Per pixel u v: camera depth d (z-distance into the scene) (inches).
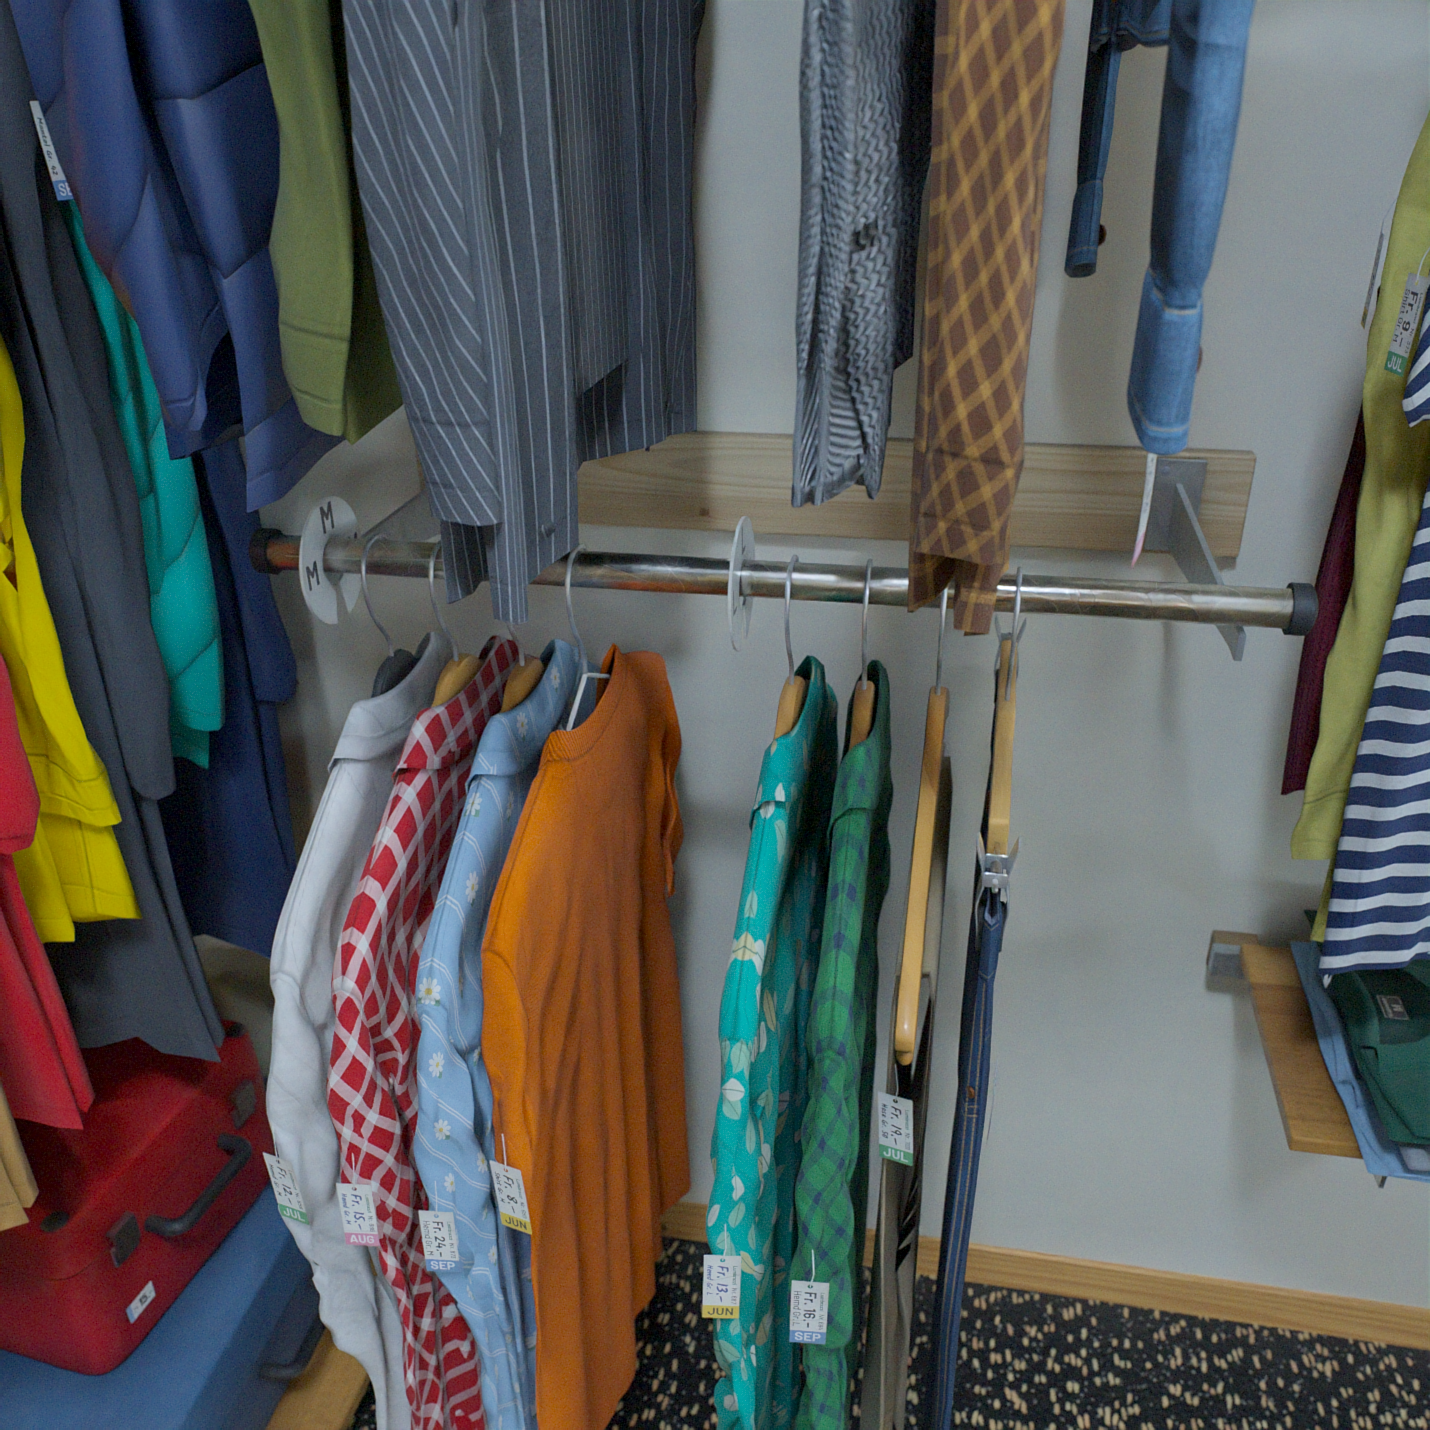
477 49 21.25
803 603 47.83
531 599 49.93
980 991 28.99
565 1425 38.90
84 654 37.06
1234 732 46.92
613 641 50.09
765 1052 30.85
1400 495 32.88
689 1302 61.30
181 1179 49.44
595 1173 40.26
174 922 42.81
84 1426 45.83
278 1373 51.10
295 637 52.83
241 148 24.45
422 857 33.96
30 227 31.41
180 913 42.36
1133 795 48.87
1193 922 50.92
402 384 22.93
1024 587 31.66
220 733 45.69
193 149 23.34
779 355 43.79
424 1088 30.92
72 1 21.13
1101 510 43.34
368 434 48.04
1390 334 31.70
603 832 36.94
